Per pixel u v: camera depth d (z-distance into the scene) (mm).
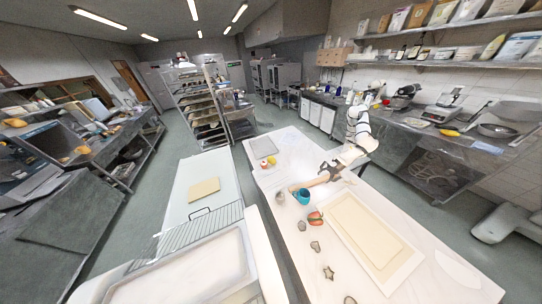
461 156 1156
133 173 2197
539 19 1007
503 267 1057
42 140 1612
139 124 2670
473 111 1393
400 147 1563
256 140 1528
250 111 2590
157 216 1724
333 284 557
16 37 1807
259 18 3090
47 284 1047
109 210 1644
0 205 1084
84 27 2338
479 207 1420
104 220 1556
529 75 1096
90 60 2835
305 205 845
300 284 654
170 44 4978
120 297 436
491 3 1150
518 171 1263
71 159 1596
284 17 2288
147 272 483
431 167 1744
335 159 727
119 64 4026
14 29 1812
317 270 596
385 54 1932
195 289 430
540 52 949
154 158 2808
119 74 3586
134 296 434
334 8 2418
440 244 624
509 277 1013
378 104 1838
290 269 869
